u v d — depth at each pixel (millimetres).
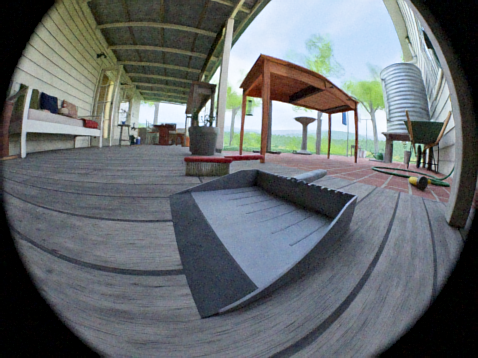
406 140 1532
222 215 193
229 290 71
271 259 107
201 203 228
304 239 134
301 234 145
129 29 1537
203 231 145
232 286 75
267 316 51
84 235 78
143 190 260
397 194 232
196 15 1627
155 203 210
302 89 1288
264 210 216
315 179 274
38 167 163
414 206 139
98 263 58
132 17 1262
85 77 1444
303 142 2711
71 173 246
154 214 174
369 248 94
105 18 933
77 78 1185
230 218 186
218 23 1881
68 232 64
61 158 428
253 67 988
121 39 1784
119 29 1433
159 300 53
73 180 204
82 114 1675
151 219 159
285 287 76
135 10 1117
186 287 72
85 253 58
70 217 88
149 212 176
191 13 1567
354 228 142
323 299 56
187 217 176
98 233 93
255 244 130
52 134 803
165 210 193
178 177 406
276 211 213
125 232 116
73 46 681
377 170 677
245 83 1319
